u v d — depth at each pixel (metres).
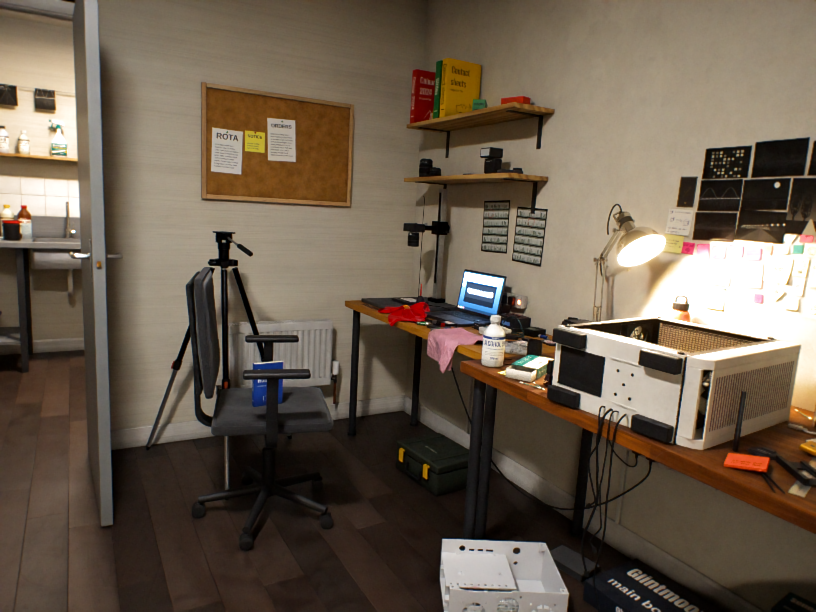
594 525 2.345
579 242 2.384
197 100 2.827
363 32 3.172
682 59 1.958
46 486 2.503
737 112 1.803
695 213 1.934
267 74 2.965
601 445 2.318
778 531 1.738
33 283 4.503
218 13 2.808
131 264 2.807
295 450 3.009
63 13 2.517
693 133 1.933
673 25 1.983
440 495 2.612
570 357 1.556
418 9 3.305
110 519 2.217
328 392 3.434
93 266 2.046
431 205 3.355
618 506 2.237
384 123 3.321
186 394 3.037
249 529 2.128
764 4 1.723
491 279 2.757
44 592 1.839
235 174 2.957
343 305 3.387
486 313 2.755
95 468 2.381
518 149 2.689
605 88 2.242
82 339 4.720
